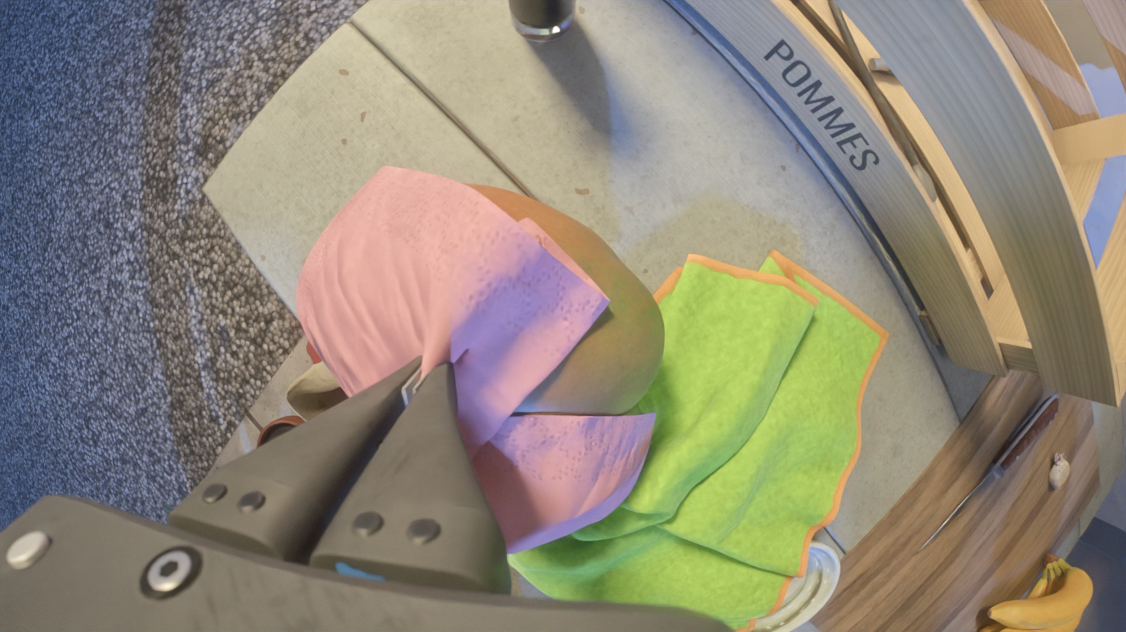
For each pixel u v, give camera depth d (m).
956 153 0.129
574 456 0.146
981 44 0.086
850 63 0.216
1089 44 0.155
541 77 0.211
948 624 0.286
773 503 0.218
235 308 0.929
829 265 0.231
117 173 0.847
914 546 0.263
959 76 0.103
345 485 0.065
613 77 0.213
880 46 0.125
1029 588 0.301
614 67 0.212
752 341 0.210
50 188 0.821
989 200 0.128
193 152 0.866
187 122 0.852
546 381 0.135
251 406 0.962
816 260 0.230
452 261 0.107
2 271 0.831
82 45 0.760
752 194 0.224
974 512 0.265
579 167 0.218
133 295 0.900
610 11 0.207
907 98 0.208
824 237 0.229
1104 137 0.166
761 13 0.163
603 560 0.222
